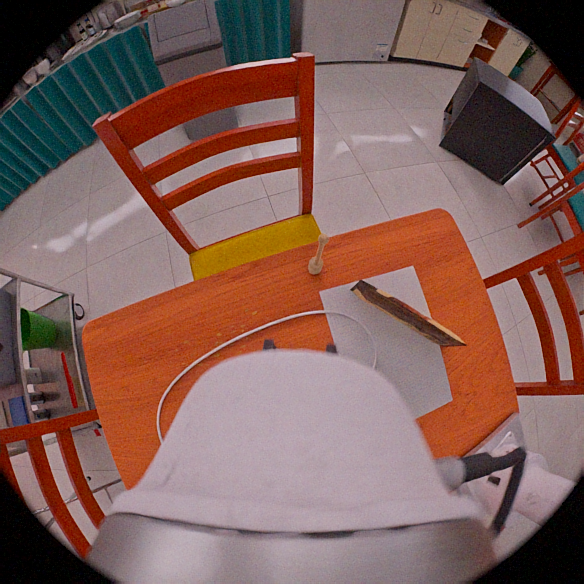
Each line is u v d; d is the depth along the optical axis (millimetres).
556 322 1093
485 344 340
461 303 357
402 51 1539
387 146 1363
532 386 470
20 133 867
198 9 621
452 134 1226
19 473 757
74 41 750
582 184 678
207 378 63
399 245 380
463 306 356
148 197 454
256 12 938
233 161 1311
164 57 747
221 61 877
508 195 1320
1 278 1125
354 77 1577
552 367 411
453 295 361
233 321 348
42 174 1304
